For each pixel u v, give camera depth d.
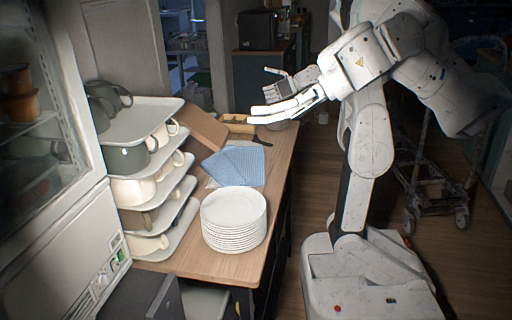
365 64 0.599
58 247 0.664
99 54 1.386
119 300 0.839
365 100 1.092
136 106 1.018
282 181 1.283
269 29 2.932
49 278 0.647
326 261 1.656
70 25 1.015
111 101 0.911
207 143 1.482
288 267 2.072
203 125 1.535
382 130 1.104
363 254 1.372
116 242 0.848
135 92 1.660
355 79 0.623
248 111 3.308
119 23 1.500
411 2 0.789
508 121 2.245
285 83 1.554
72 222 0.698
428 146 3.300
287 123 1.682
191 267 0.935
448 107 0.688
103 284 0.821
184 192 1.086
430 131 3.580
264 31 2.949
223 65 2.948
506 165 2.365
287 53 3.245
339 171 2.986
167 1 6.869
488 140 2.526
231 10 3.064
